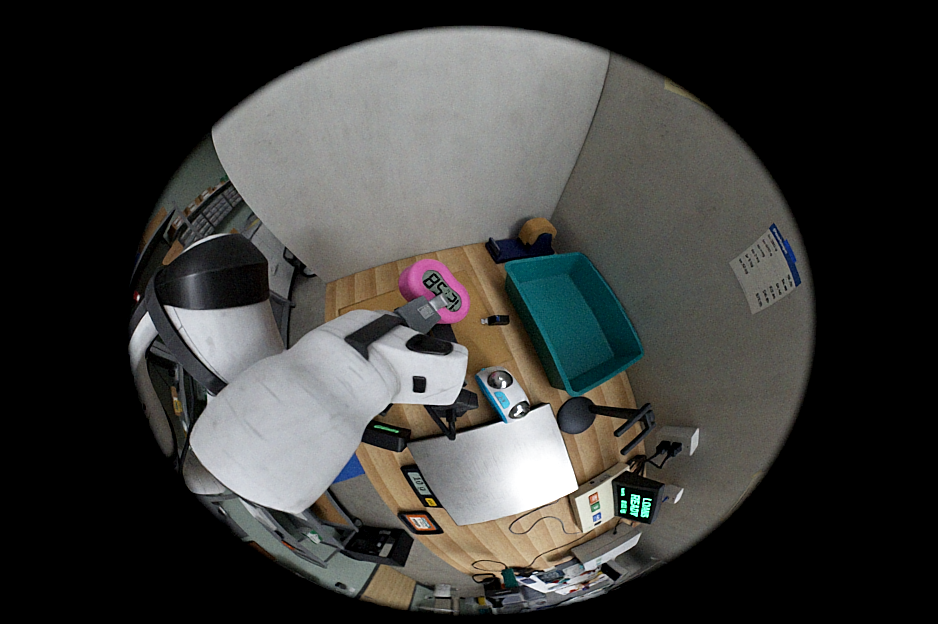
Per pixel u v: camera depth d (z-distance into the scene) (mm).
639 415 180
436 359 118
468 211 411
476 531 205
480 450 289
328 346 88
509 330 438
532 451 287
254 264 59
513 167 293
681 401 214
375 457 299
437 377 125
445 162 253
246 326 60
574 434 337
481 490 247
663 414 261
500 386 266
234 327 50
